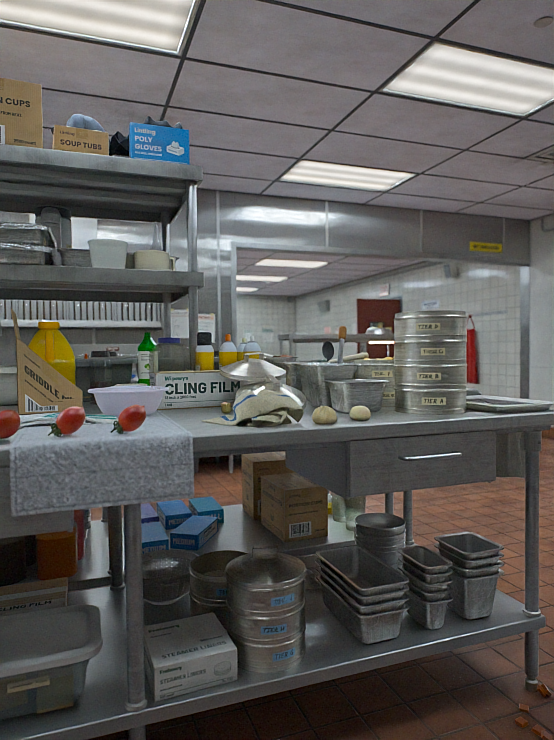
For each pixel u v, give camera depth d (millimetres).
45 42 2803
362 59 3003
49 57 2945
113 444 1183
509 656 1915
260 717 1610
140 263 2139
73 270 1971
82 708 1284
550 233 6483
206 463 5343
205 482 4556
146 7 2546
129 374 2229
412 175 5001
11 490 1112
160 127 2142
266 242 5573
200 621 1526
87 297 2705
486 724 1568
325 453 1545
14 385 2051
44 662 1216
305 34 2761
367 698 1692
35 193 2370
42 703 1263
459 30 2742
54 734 1205
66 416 1217
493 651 1948
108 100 3452
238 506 2962
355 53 2942
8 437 1258
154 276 2073
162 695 1310
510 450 1901
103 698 1321
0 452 1112
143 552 2216
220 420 1491
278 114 3685
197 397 1884
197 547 2302
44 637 1328
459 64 3086
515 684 1754
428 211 6247
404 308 9419
